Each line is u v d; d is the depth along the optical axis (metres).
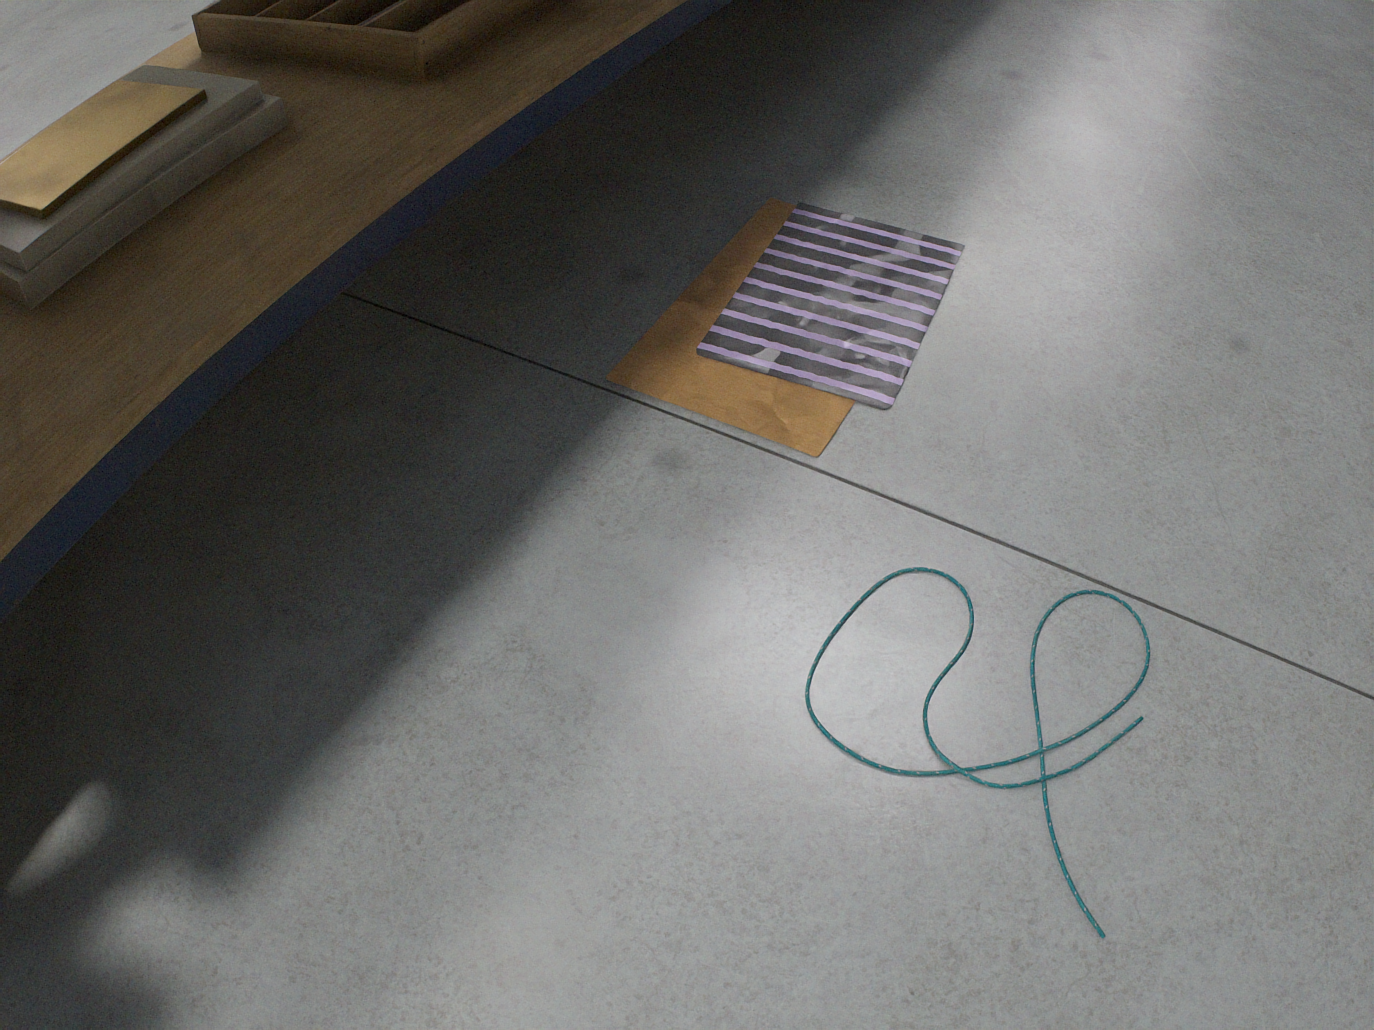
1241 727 0.697
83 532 0.652
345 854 0.656
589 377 0.948
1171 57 1.430
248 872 0.644
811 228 1.090
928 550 0.813
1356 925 0.587
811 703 0.728
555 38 0.985
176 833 0.660
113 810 0.669
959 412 0.911
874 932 0.618
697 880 0.645
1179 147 1.234
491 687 0.741
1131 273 1.047
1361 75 1.466
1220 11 1.592
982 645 0.755
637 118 1.262
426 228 1.117
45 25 1.795
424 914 0.629
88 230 0.754
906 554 0.811
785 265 1.047
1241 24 1.559
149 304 0.724
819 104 1.281
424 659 0.757
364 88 0.935
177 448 0.907
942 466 0.869
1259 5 1.640
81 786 0.680
